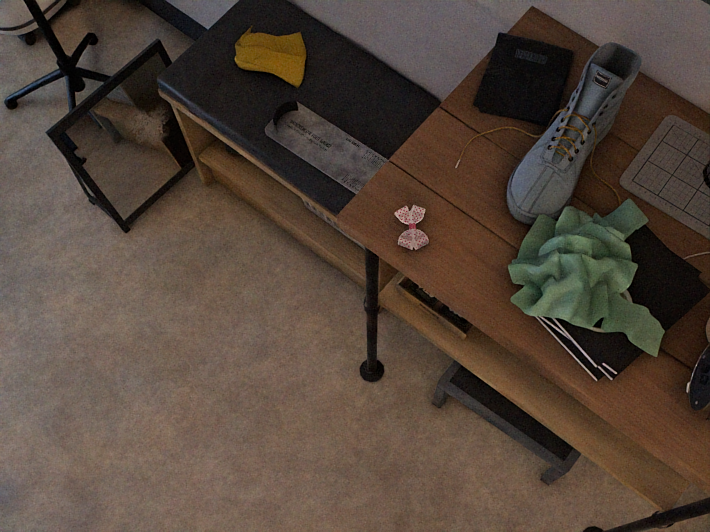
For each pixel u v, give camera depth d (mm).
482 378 1428
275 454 1866
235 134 1618
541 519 1811
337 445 1870
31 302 1992
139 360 1941
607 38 1213
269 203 1907
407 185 1162
